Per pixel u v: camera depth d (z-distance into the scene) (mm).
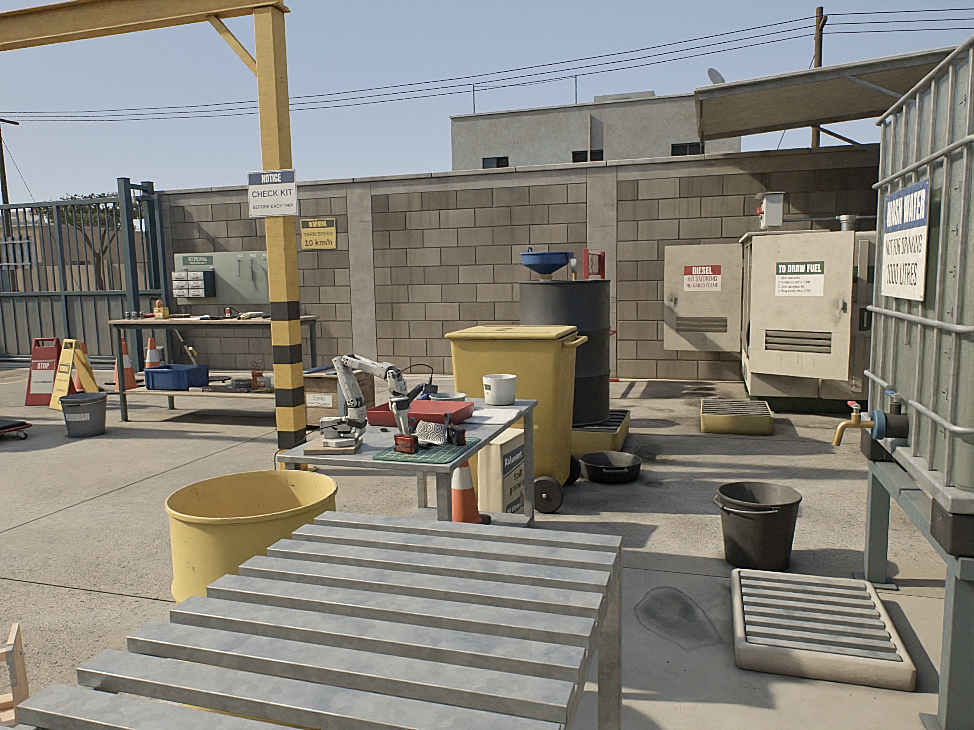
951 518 1603
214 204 8705
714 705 1838
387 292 8174
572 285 4293
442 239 7901
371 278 8209
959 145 1573
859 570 2639
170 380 5709
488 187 7677
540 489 3324
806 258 5090
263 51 3801
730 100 5506
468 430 2231
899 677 1878
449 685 844
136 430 5401
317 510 1625
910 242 1917
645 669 2011
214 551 1532
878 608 2197
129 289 8625
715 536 3006
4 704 1812
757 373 5487
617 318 7450
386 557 1234
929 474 1759
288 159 3924
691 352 7274
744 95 5386
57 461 4508
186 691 851
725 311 6877
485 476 2944
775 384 5459
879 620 2117
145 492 3804
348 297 8327
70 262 9138
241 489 1870
